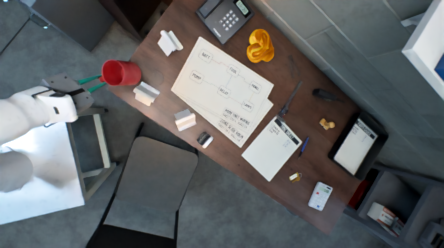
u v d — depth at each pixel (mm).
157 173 1261
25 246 1519
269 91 1108
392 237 1474
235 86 1058
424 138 1163
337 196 1278
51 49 1469
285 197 1185
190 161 1297
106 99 1581
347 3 749
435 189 1466
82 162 1572
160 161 1255
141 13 1408
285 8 944
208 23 981
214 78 1027
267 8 1012
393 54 817
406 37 728
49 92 520
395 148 1461
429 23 441
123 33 1576
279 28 1087
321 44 1007
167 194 1293
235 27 992
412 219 1444
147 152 1230
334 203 1276
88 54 1528
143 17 1487
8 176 775
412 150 1348
